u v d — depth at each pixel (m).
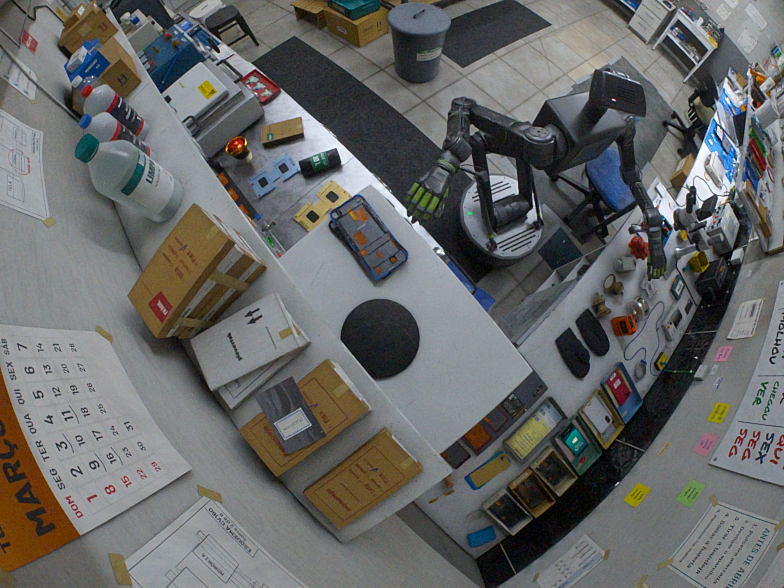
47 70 0.494
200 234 0.443
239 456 0.485
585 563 0.577
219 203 0.608
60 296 0.320
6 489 0.099
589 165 1.566
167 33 1.031
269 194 1.218
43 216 0.345
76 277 0.378
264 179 1.222
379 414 0.533
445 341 0.640
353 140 2.147
